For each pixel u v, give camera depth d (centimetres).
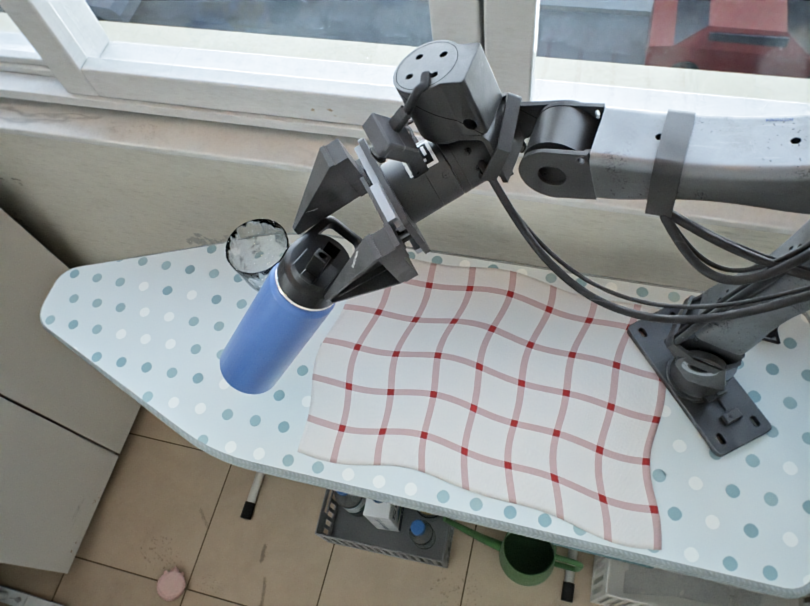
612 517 76.5
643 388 83.0
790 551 72.8
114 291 99.8
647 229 90.8
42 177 121.8
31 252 134.8
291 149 90.6
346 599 157.7
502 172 57.4
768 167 46.0
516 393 84.8
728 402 79.9
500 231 100.2
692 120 50.1
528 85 72.9
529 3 63.6
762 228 76.9
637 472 78.4
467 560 158.4
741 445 77.5
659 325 85.5
